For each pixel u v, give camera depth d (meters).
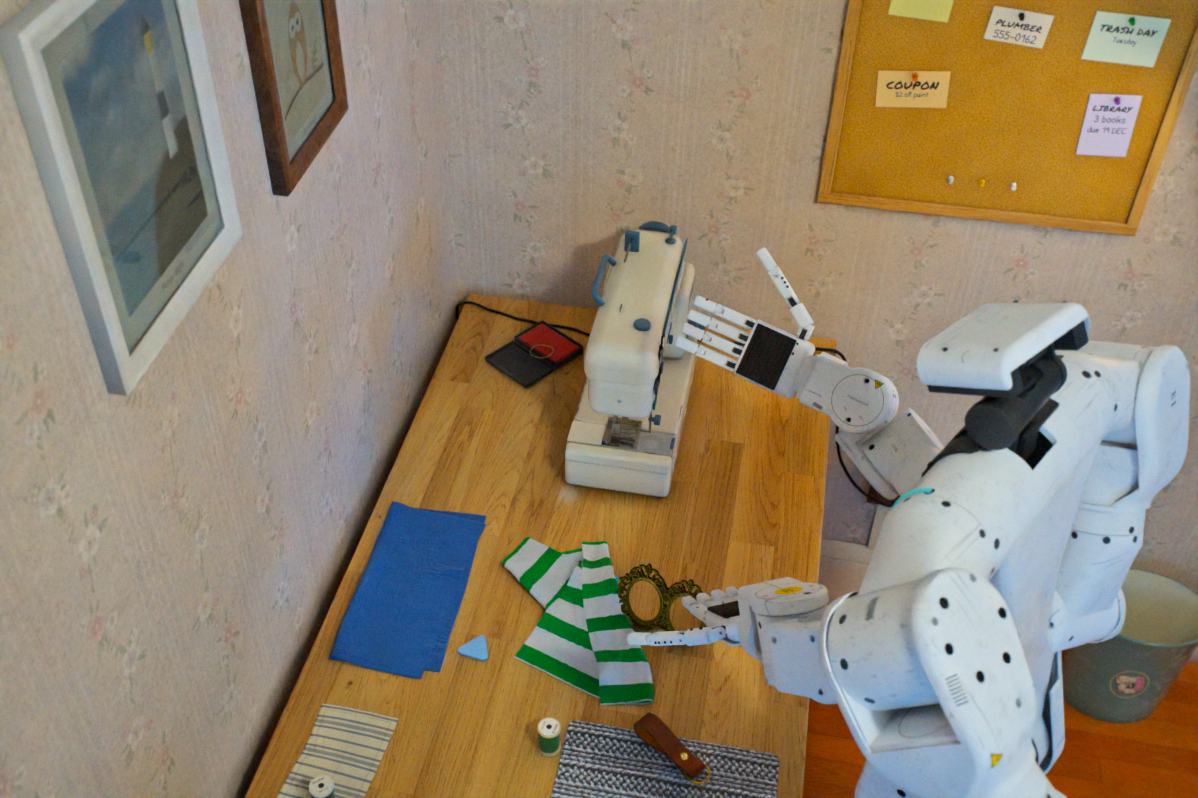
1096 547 1.376
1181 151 2.048
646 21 2.069
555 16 2.092
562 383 2.269
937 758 1.048
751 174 2.213
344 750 1.699
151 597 1.376
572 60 2.137
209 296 1.414
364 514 2.092
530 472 2.099
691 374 2.205
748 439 2.167
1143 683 2.534
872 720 1.117
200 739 1.559
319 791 1.601
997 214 2.156
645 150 2.221
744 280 2.359
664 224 2.155
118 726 1.344
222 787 1.651
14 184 1.038
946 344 1.145
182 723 1.501
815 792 2.508
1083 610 1.414
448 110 2.242
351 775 1.671
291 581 1.795
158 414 1.333
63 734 1.235
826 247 2.281
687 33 2.069
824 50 2.046
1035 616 1.297
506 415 2.202
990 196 2.144
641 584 1.923
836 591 2.827
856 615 1.097
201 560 1.488
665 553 1.970
